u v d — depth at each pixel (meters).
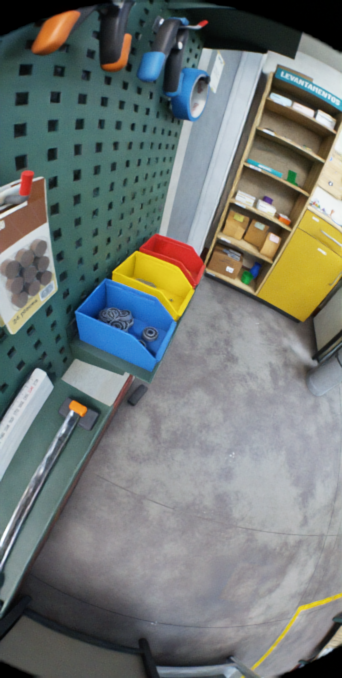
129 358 0.270
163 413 1.032
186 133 0.273
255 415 1.098
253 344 1.393
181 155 0.318
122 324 0.287
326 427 1.110
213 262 1.605
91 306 0.270
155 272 0.344
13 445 0.181
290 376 1.297
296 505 0.808
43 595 0.396
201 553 0.658
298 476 0.910
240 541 0.698
